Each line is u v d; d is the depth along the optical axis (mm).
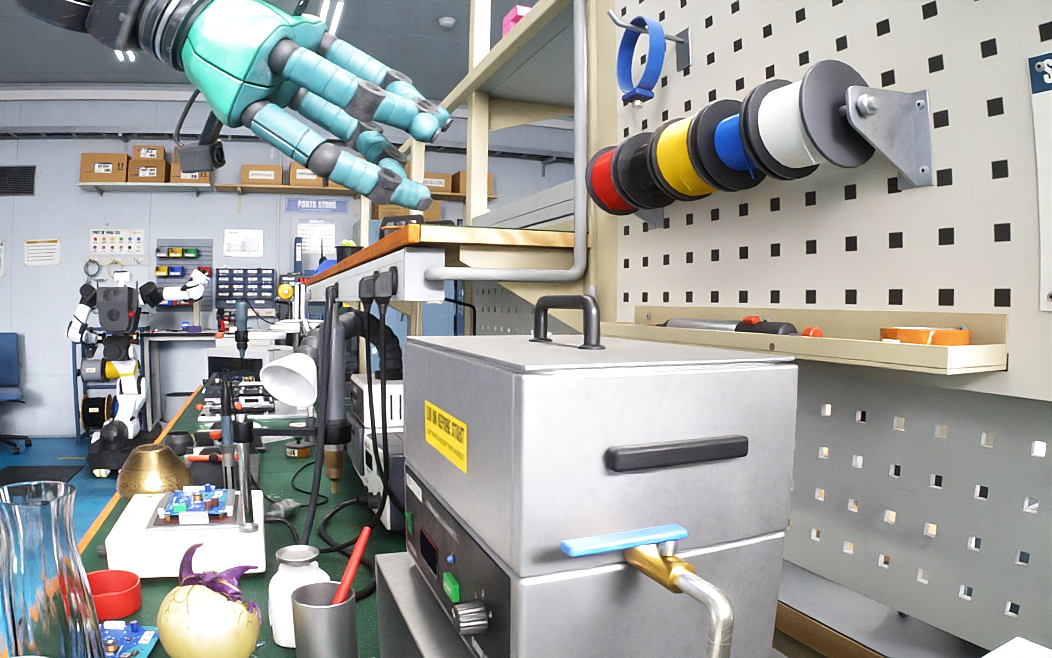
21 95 4360
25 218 4489
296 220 5288
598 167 611
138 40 334
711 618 254
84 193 4655
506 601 311
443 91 5414
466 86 1311
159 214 4887
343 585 551
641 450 306
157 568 700
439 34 4168
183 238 4968
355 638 541
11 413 4509
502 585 316
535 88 1393
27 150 4456
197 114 4943
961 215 348
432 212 5297
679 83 619
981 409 387
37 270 4549
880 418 470
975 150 335
